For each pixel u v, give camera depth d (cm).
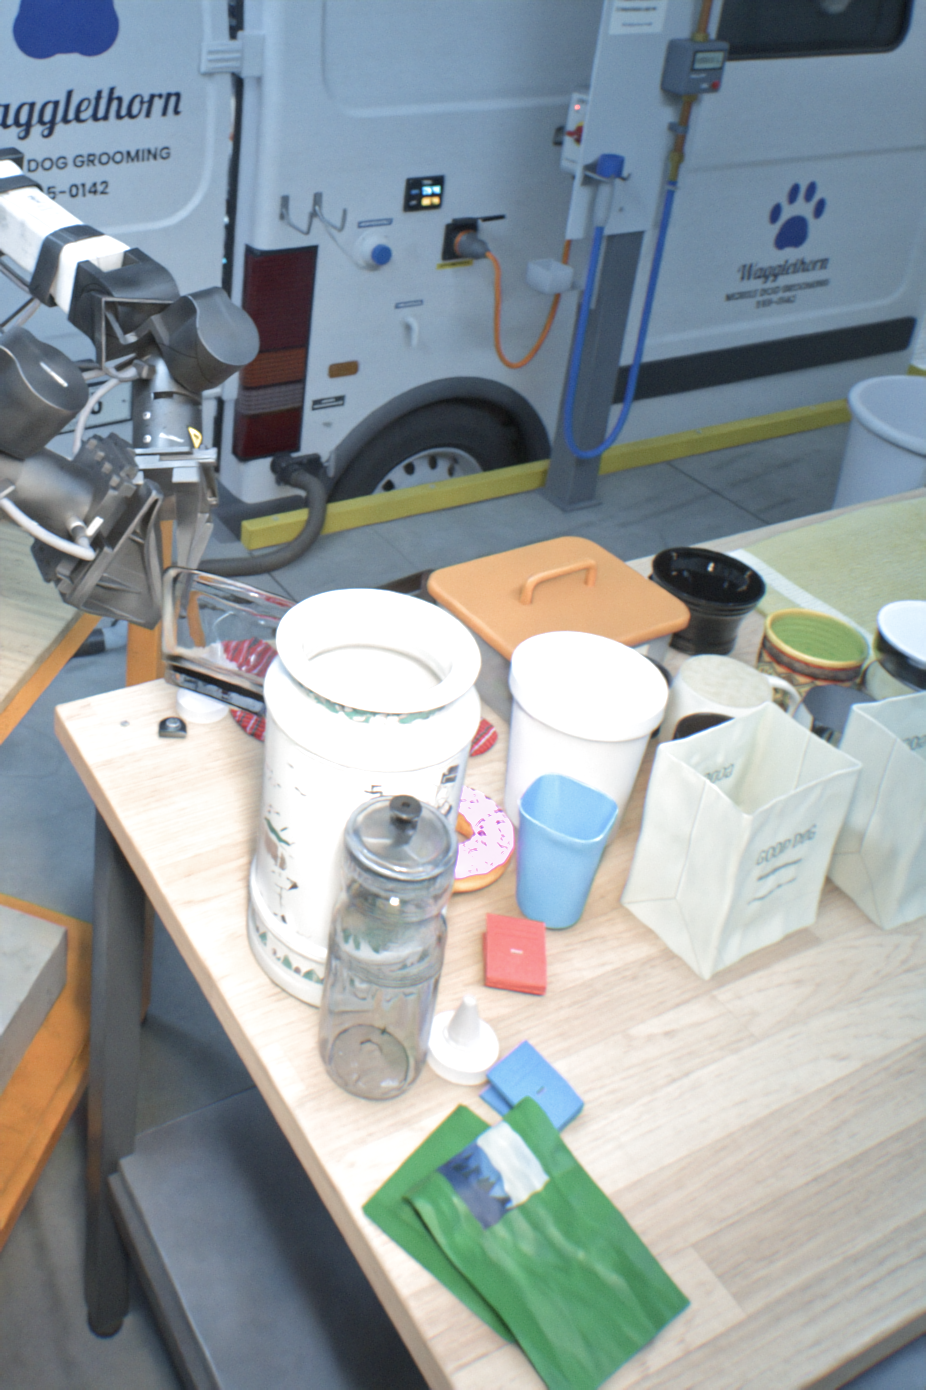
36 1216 164.7
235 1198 137.0
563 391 332.4
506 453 375.4
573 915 98.8
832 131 365.3
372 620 93.0
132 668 165.2
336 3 300.5
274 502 344.0
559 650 109.8
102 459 92.7
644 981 95.6
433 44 314.6
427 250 334.5
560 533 326.6
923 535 157.1
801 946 99.2
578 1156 82.9
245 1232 133.8
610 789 104.2
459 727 85.5
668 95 297.4
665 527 331.7
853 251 390.0
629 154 299.2
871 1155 83.8
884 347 411.0
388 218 325.4
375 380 343.7
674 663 131.7
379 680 96.6
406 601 92.7
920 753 107.3
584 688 105.0
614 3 280.8
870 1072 89.4
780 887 97.6
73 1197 167.1
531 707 103.4
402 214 326.8
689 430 370.8
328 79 304.9
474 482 336.4
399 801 79.8
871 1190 81.7
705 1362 72.1
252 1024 90.7
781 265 378.5
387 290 333.9
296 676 84.6
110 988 129.3
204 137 300.5
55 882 215.1
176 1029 190.5
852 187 378.9
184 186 302.8
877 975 97.0
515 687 105.4
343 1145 82.9
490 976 93.8
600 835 94.9
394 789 84.1
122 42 281.7
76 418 310.1
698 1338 73.3
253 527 310.6
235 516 339.4
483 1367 71.4
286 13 294.5
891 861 99.8
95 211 293.8
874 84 365.3
